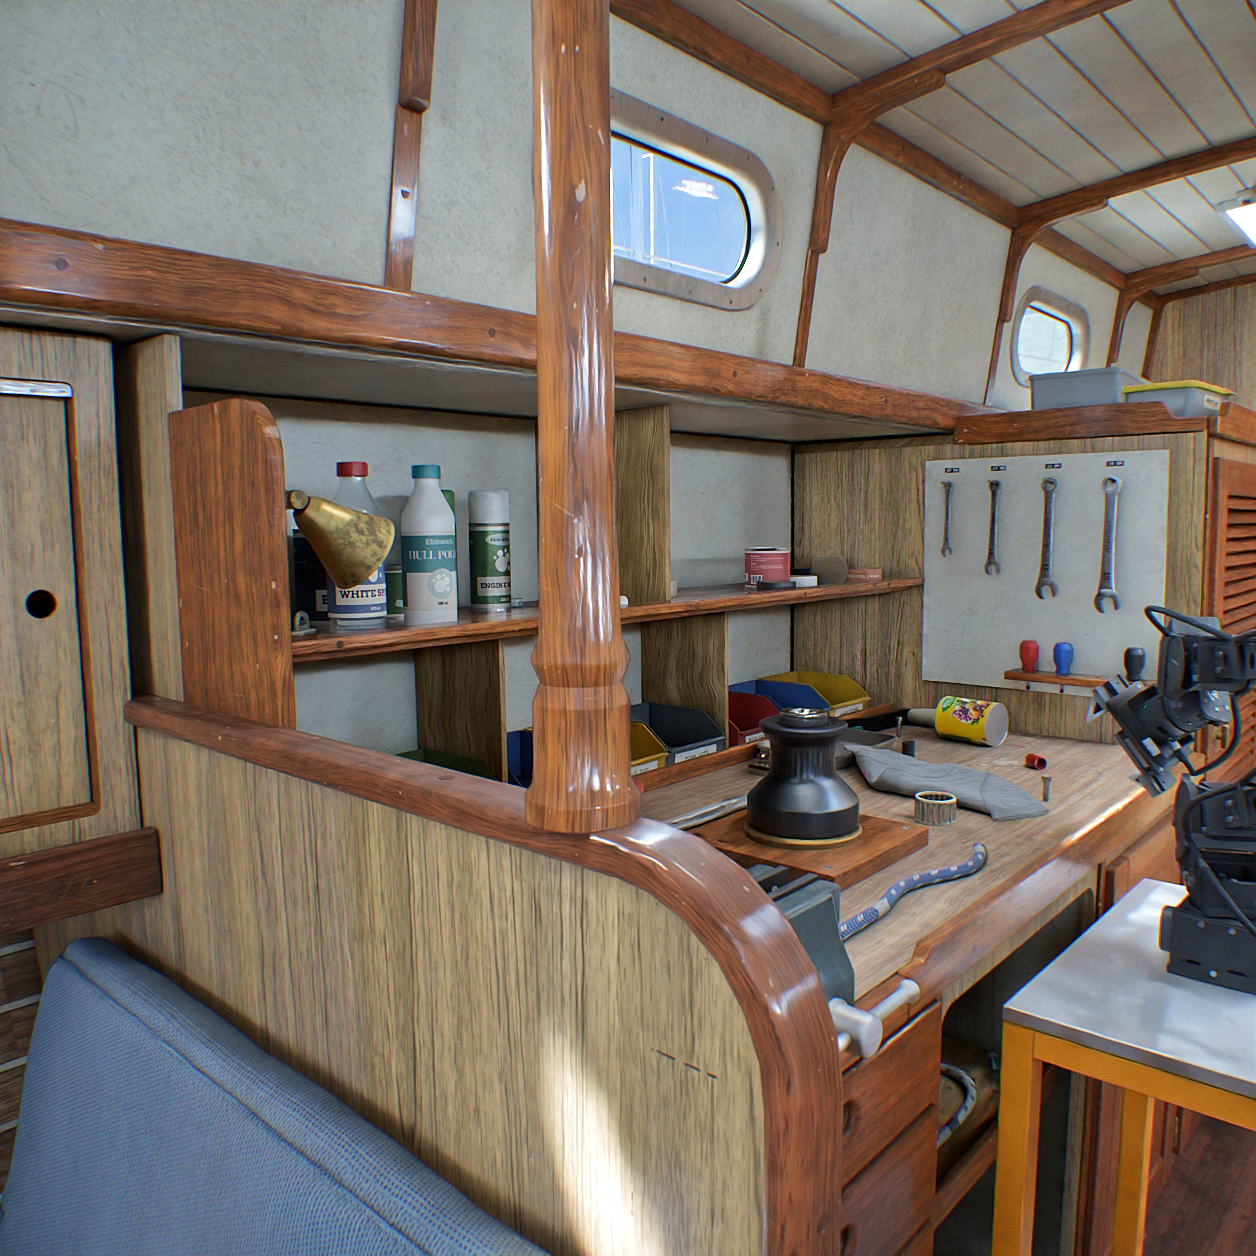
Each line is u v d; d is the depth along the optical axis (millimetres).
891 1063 841
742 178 1324
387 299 947
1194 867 1008
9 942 1143
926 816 1283
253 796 742
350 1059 681
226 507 779
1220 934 966
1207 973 976
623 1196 507
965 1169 1126
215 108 811
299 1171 596
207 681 828
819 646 2122
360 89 900
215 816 790
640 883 465
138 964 871
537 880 531
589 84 464
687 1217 478
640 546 1455
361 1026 667
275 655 745
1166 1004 937
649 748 1580
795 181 1401
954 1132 1225
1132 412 1666
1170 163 1729
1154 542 1652
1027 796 1345
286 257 886
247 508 756
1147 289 2413
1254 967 947
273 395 1266
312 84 867
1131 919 1143
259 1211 604
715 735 1683
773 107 1331
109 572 858
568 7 458
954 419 1868
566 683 489
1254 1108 803
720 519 1956
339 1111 644
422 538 1172
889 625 2008
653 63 1156
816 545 2106
